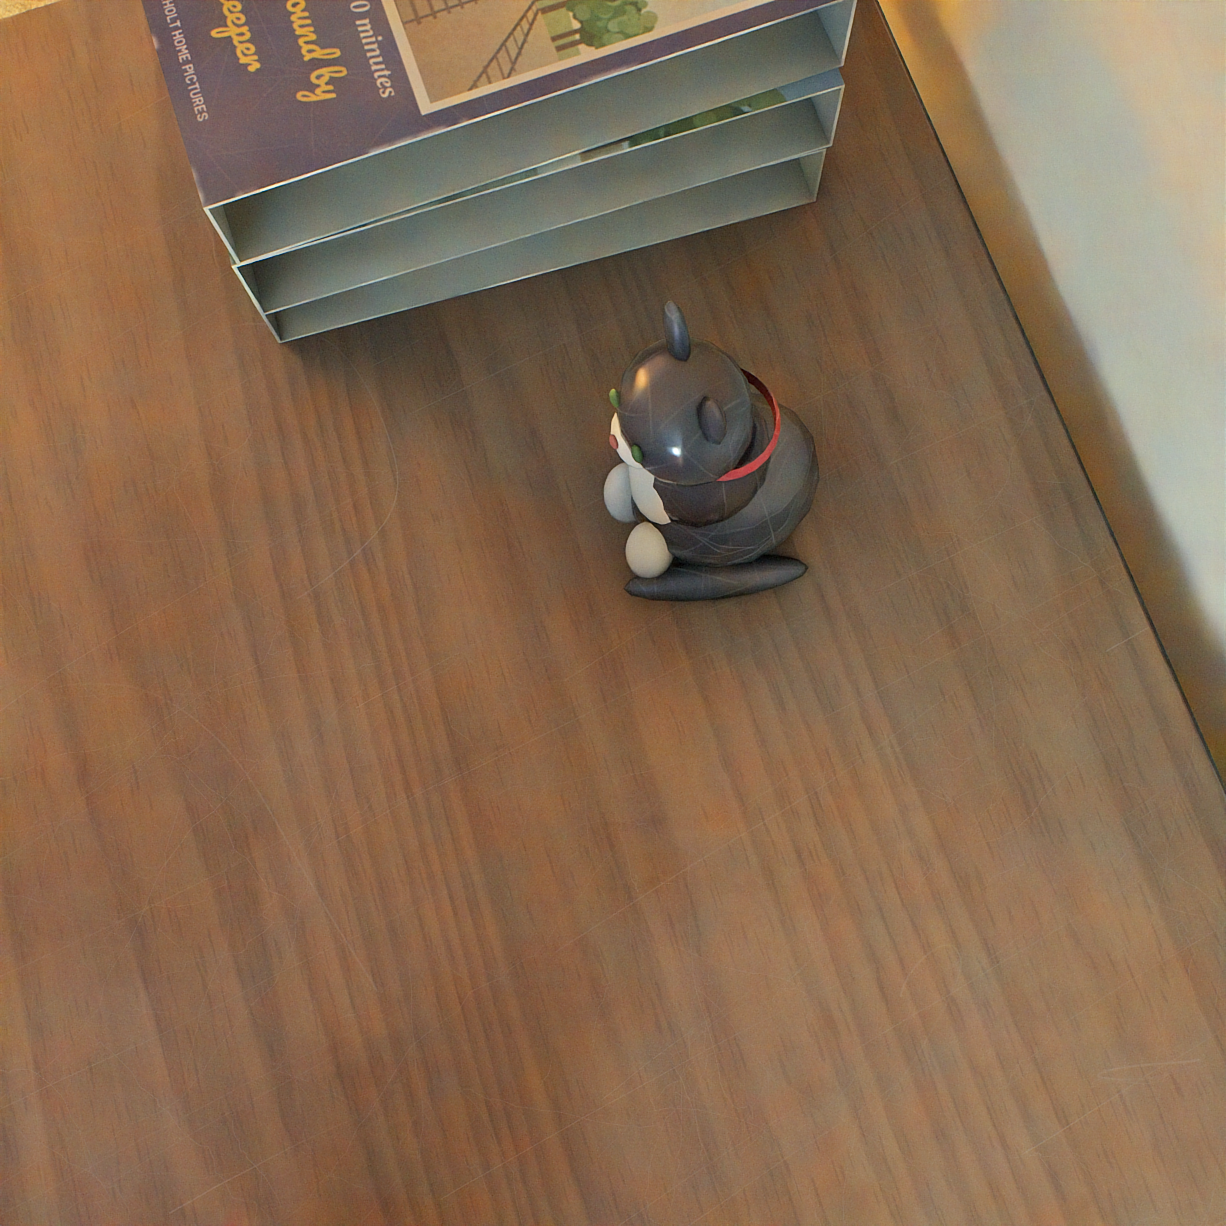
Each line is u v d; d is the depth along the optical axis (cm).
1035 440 42.2
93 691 41.3
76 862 40.0
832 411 42.7
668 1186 37.2
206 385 43.7
